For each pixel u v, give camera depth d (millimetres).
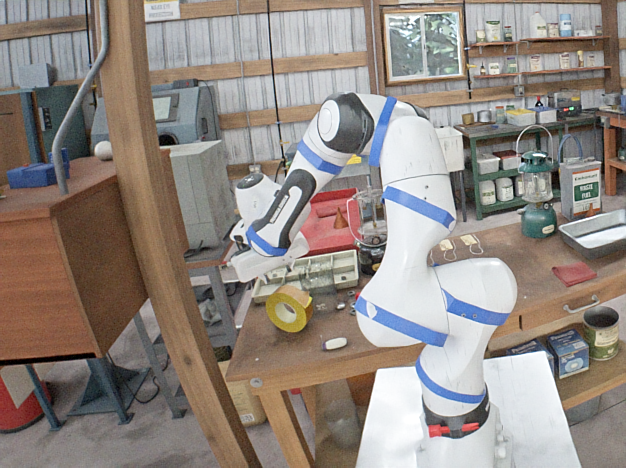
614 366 1461
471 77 4321
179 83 2778
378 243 1358
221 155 1735
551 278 1308
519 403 736
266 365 858
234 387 1343
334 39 3694
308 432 1394
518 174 3983
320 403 1264
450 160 3669
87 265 586
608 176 4282
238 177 3363
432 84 4152
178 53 3073
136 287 747
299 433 973
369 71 3702
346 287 1262
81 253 576
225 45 3259
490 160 3882
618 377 1407
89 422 1171
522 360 870
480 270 596
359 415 1225
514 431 664
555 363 1443
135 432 1198
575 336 1512
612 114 3984
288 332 1003
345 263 1431
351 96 642
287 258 951
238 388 1351
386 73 3904
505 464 582
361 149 627
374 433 650
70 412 1180
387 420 686
